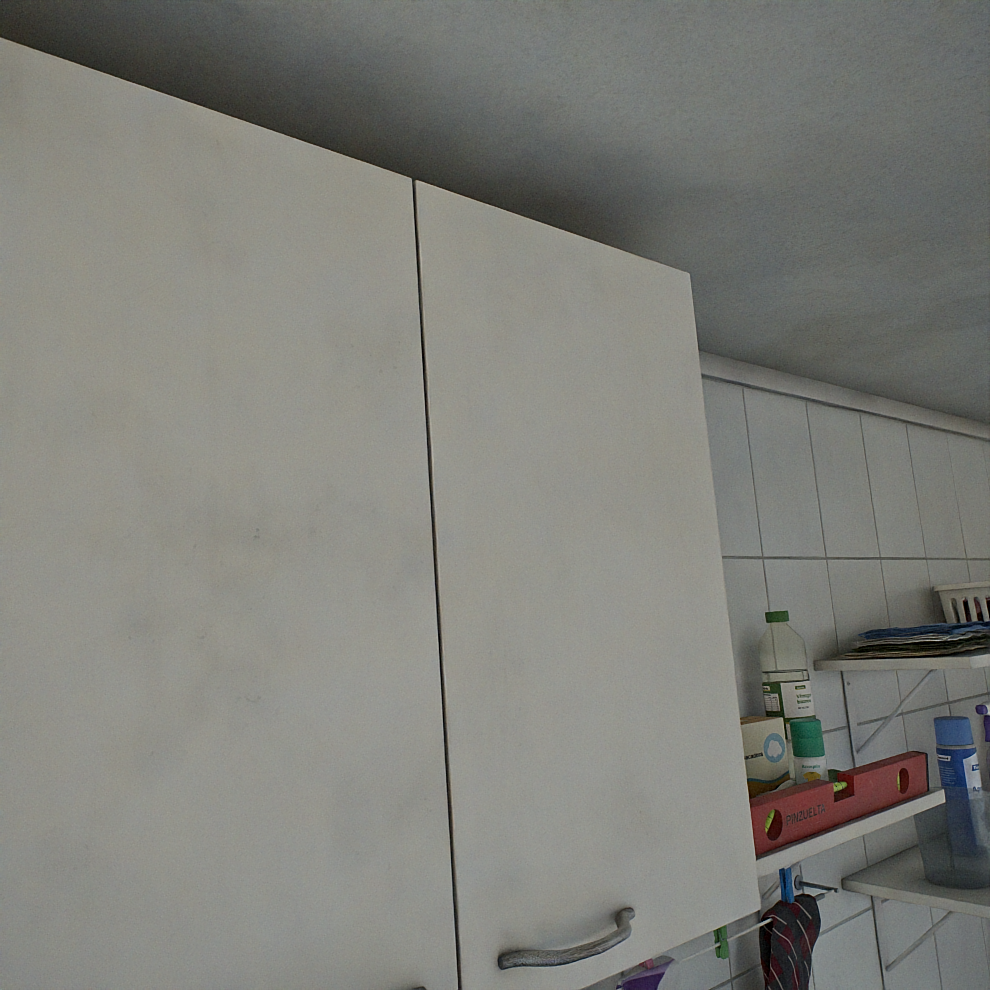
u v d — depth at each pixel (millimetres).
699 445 849
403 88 680
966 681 1829
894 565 1712
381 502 600
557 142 770
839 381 1635
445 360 659
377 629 580
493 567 654
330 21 601
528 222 746
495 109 715
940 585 1716
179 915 470
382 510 599
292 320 579
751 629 1370
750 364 1480
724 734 796
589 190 858
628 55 659
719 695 801
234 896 491
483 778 615
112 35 600
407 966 552
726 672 814
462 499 646
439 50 639
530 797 639
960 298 1235
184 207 544
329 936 522
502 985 595
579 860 659
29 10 572
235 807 500
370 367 614
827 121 767
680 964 1140
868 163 844
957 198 930
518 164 801
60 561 463
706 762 773
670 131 765
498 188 842
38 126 495
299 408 571
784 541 1475
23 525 454
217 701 503
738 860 778
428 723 593
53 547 462
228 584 520
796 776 1103
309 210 603
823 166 844
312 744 536
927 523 1840
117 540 483
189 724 491
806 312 1248
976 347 1478
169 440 512
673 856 725
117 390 498
